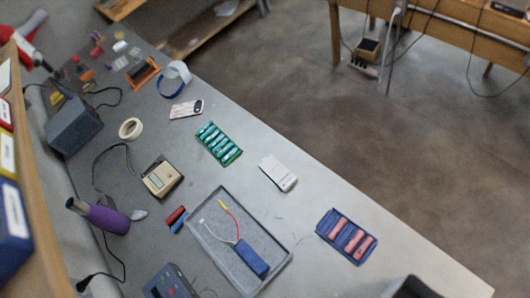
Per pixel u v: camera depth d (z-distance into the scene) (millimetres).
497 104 1630
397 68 2010
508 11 925
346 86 2040
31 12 1795
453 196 1424
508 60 1062
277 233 697
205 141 894
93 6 2126
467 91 1745
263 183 784
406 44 2121
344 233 650
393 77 1974
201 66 2633
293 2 2854
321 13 2620
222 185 791
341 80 2084
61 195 875
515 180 1356
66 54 2177
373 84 1986
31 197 339
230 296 640
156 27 2670
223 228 739
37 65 1339
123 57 1399
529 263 1124
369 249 609
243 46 2632
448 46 2001
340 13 2548
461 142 1572
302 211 711
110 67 1351
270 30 2666
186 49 2549
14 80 599
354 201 689
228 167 843
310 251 652
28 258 295
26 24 1759
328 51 2294
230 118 949
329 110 1962
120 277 734
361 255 600
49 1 1850
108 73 1357
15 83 592
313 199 721
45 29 1941
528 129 1479
